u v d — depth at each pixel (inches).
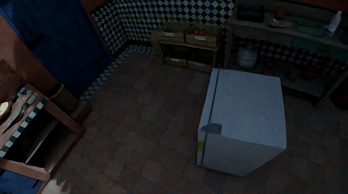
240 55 67.67
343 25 38.40
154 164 59.53
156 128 69.63
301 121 55.02
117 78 97.45
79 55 86.00
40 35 62.29
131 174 58.62
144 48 112.68
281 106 28.47
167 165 58.25
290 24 44.85
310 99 59.64
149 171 58.12
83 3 76.10
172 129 67.64
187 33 73.40
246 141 26.30
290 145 50.79
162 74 90.84
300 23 43.99
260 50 71.38
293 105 60.44
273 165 48.46
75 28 77.21
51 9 62.73
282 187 42.96
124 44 116.04
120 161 63.00
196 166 55.65
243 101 31.45
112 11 95.56
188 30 73.46
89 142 71.96
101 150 68.00
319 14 42.00
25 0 50.90
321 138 48.08
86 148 70.13
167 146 63.23
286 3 47.03
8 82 54.80
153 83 87.71
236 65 72.72
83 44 86.03
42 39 64.11
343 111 50.85
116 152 66.01
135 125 72.91
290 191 41.27
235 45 77.48
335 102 53.56
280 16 47.02
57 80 77.62
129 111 78.93
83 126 78.99
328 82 54.67
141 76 93.63
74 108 79.49
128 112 78.61
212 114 31.28
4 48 49.81
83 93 96.70
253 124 27.81
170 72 90.46
